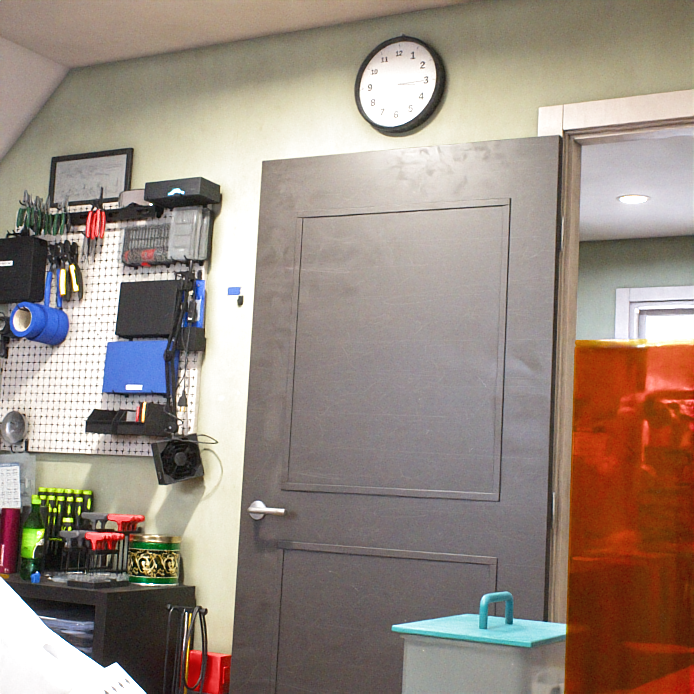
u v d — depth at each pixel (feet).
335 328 10.982
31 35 12.519
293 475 10.978
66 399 12.803
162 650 11.223
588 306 20.897
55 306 13.056
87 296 12.846
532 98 10.654
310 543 10.797
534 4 10.764
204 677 11.112
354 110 11.564
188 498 11.937
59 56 13.107
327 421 10.894
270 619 10.891
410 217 10.788
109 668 1.626
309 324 11.110
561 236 10.245
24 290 13.014
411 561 10.353
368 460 10.660
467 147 10.627
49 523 12.350
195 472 11.730
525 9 10.802
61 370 12.984
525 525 9.944
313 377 11.018
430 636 3.438
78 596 10.731
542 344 10.081
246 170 12.109
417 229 10.741
